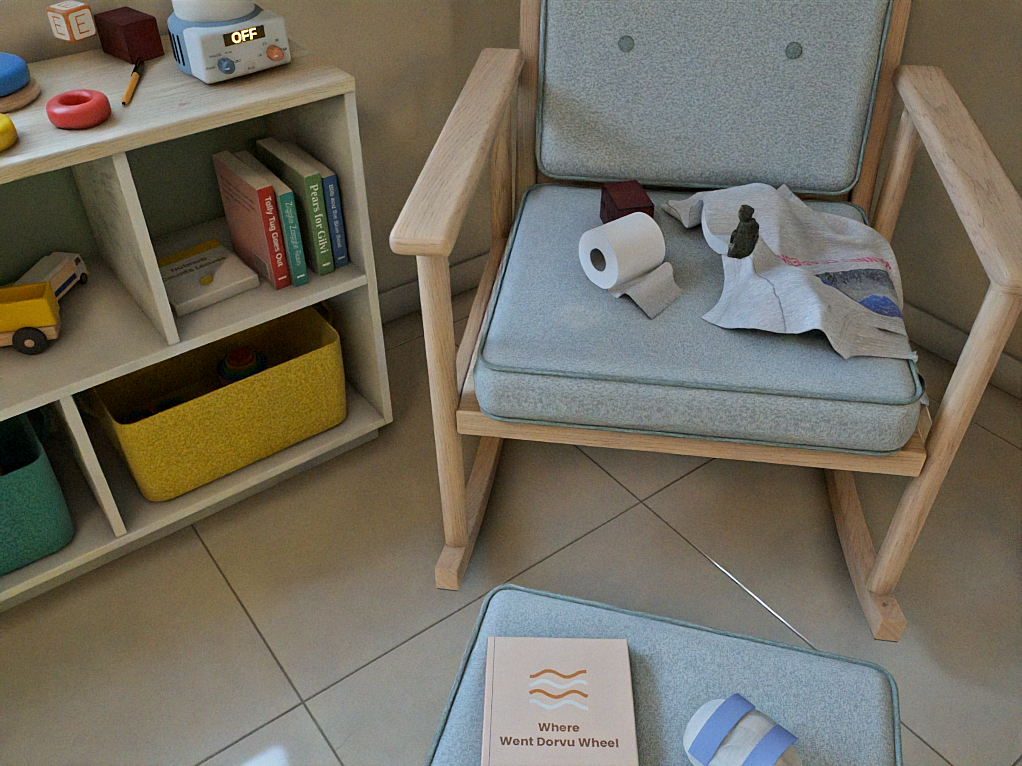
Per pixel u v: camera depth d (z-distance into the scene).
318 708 1.183
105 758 1.132
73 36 1.161
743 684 0.824
